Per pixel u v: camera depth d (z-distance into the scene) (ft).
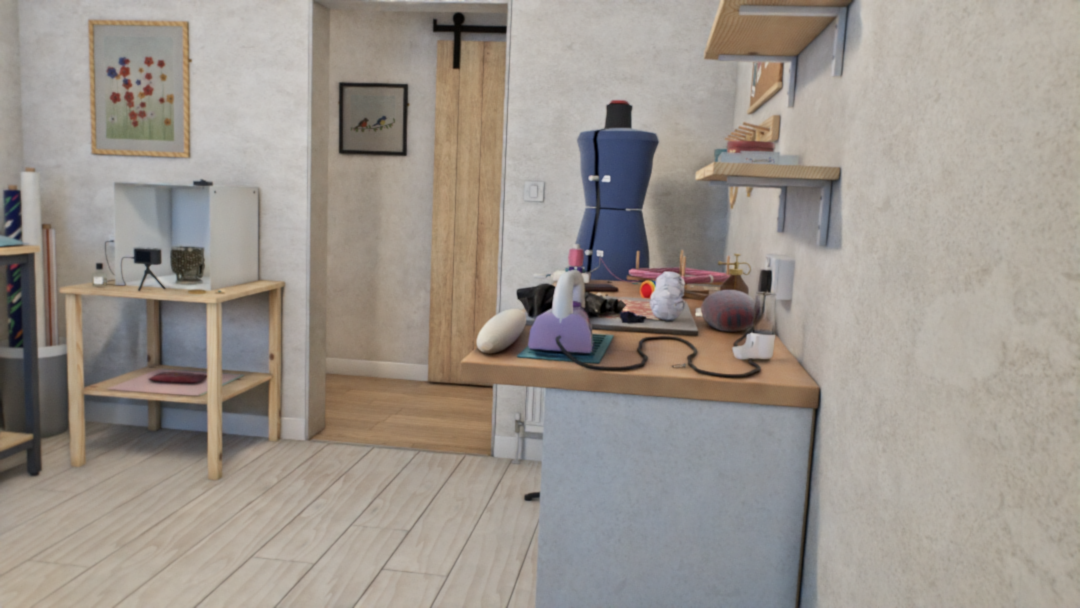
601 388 4.789
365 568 8.834
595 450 4.889
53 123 12.992
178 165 12.796
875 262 3.665
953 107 2.801
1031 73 2.220
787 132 6.480
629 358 5.175
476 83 16.237
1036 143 2.164
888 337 3.394
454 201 16.578
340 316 17.408
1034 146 2.175
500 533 9.879
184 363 13.183
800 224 5.635
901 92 3.428
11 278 12.324
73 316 11.164
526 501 10.923
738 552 4.847
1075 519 1.855
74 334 11.194
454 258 16.719
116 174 12.952
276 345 12.718
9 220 12.217
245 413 13.145
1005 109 2.374
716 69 11.556
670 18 11.557
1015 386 2.198
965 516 2.479
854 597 3.665
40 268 12.360
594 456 4.894
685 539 4.881
